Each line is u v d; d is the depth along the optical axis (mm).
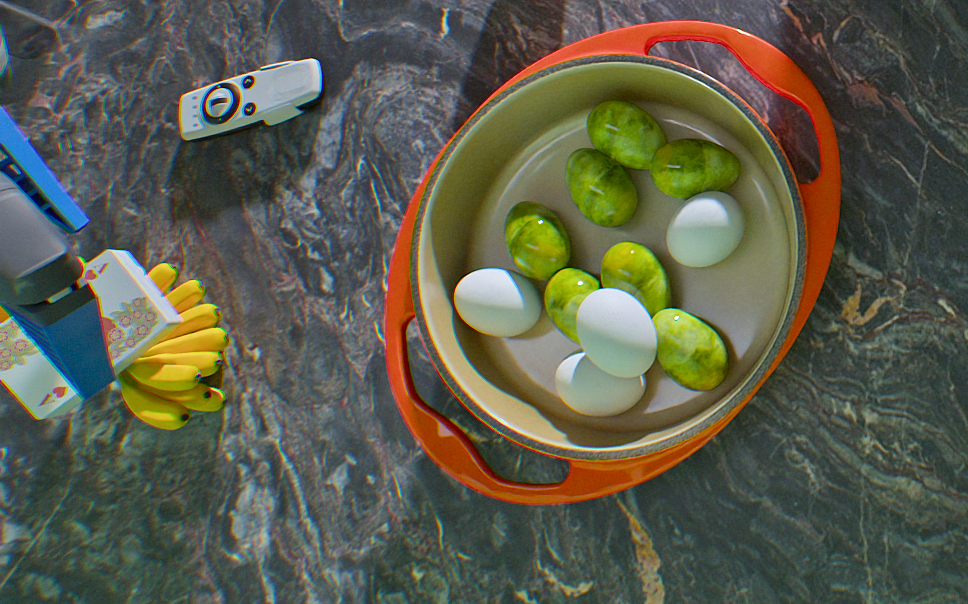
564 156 604
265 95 596
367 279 576
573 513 537
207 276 570
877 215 606
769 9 649
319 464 535
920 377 574
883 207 608
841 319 584
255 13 633
